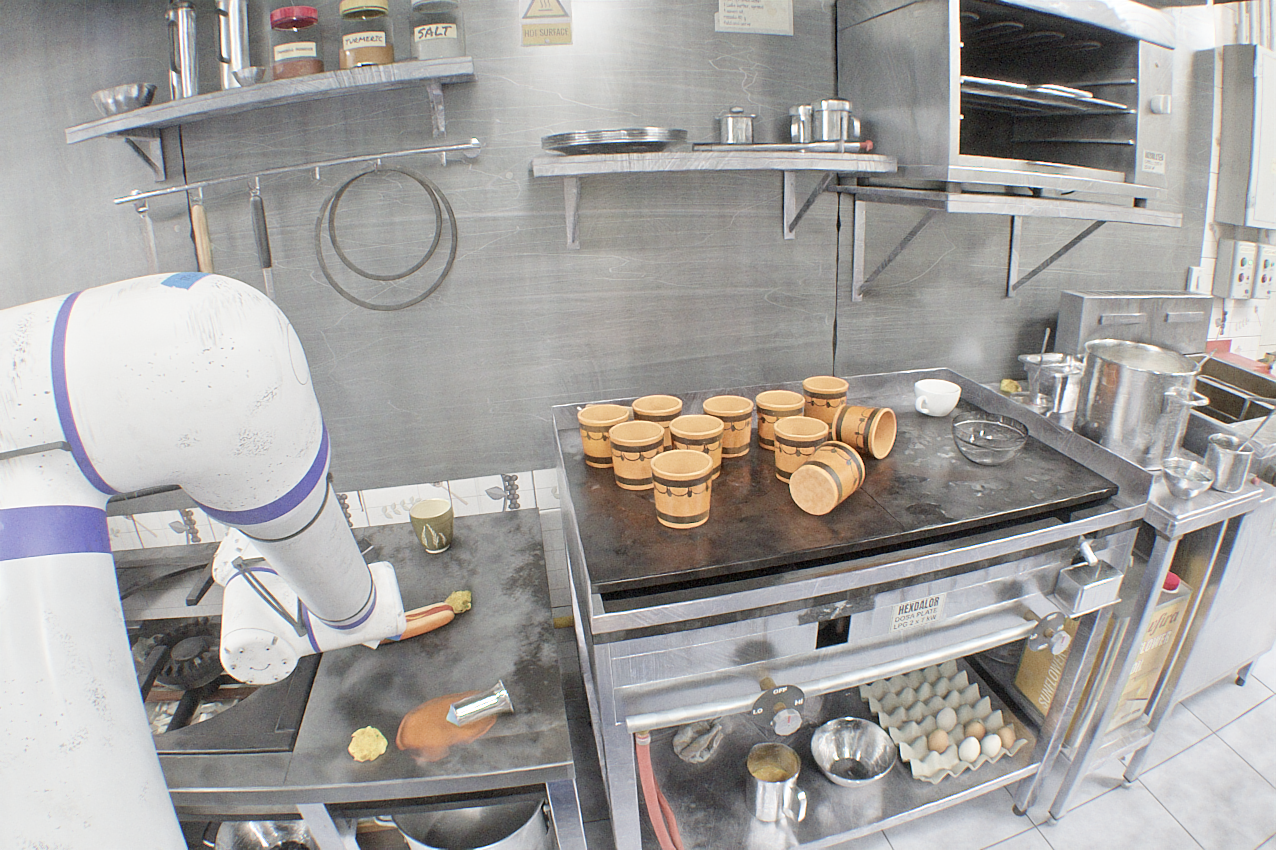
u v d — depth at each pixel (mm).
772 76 1254
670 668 834
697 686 855
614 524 975
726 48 1216
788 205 1352
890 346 1530
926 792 1145
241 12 933
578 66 1176
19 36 869
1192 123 1490
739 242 1369
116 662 284
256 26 1010
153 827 266
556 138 1027
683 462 1000
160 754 756
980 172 986
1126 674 1023
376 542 1331
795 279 1424
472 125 1176
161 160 1043
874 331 1507
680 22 1180
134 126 859
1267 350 1889
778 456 1074
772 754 1169
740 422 1155
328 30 1048
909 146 1069
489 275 1286
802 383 1285
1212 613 1043
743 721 1374
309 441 396
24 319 262
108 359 269
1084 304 1422
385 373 1309
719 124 1271
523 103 1181
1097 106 1076
